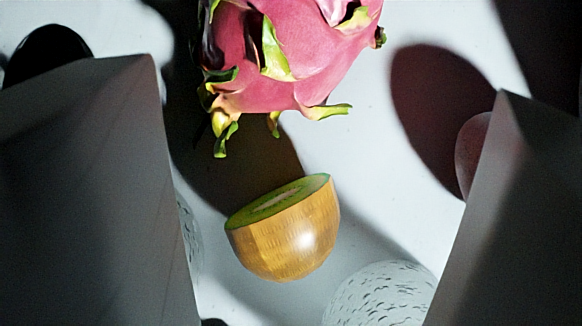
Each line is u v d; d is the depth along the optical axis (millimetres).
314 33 133
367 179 213
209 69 163
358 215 216
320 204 166
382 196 214
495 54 202
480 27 200
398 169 212
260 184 215
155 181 56
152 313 52
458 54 203
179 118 212
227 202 217
